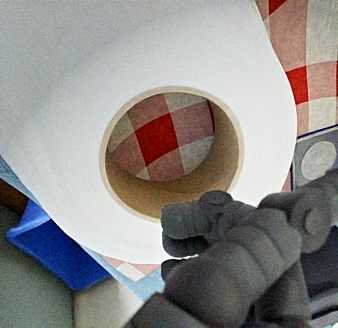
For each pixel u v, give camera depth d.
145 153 0.185
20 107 0.105
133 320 0.058
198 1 0.103
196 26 0.105
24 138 0.110
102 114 0.113
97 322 0.934
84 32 0.099
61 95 0.105
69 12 0.097
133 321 0.058
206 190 0.189
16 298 0.734
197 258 0.064
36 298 0.807
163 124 0.175
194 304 0.057
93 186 0.136
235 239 0.067
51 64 0.101
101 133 0.118
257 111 0.142
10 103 0.104
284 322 0.074
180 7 0.101
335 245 0.281
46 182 0.123
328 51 0.179
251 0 0.109
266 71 0.127
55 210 0.134
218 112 0.164
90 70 0.103
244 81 0.127
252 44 0.116
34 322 0.754
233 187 0.174
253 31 0.113
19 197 0.879
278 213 0.068
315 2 0.161
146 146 0.181
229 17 0.108
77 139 0.116
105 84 0.106
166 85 0.115
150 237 0.176
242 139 0.152
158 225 0.172
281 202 0.072
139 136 0.174
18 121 0.107
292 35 0.164
